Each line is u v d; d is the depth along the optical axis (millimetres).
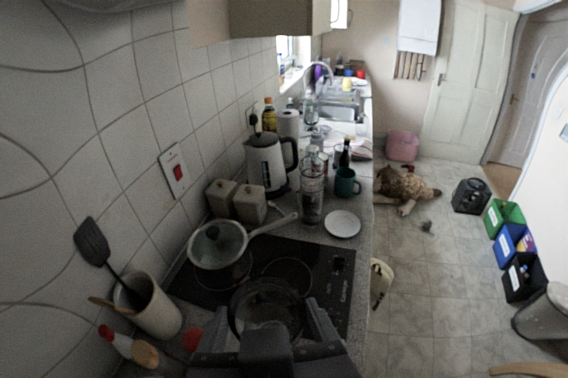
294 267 658
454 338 1185
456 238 1844
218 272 561
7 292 219
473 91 2238
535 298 989
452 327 1250
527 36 1688
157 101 519
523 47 1773
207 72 695
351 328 523
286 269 652
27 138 213
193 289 591
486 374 898
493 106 2250
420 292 1484
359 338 502
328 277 631
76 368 289
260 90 1128
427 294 1467
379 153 2957
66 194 289
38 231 232
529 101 2141
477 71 2089
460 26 1868
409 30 1987
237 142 985
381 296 1283
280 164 862
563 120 1119
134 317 369
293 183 977
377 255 1750
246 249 618
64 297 267
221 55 749
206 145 768
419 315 1353
